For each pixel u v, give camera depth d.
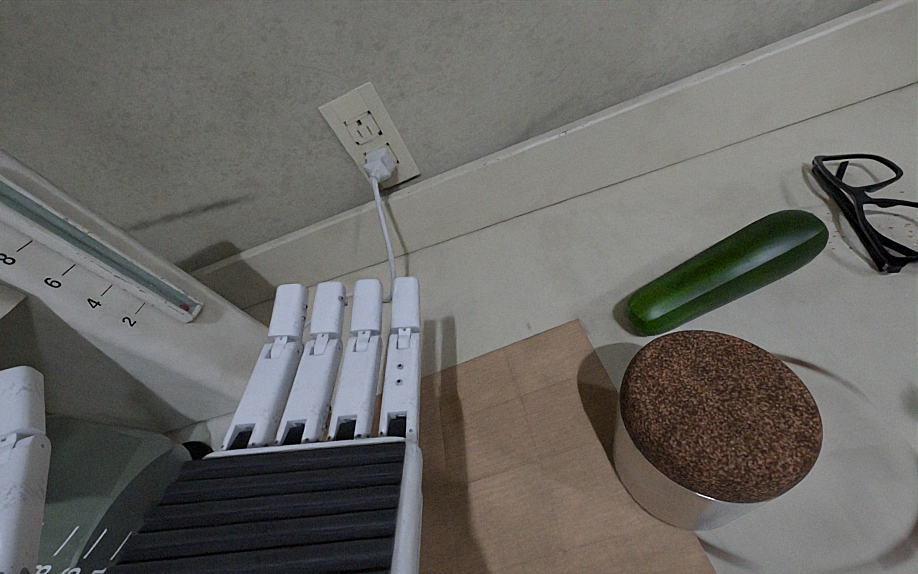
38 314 0.222
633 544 0.191
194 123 0.375
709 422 0.129
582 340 0.286
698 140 0.372
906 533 0.161
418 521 0.105
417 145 0.401
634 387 0.146
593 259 0.346
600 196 0.407
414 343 0.153
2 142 0.383
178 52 0.326
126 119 0.369
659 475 0.143
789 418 0.123
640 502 0.192
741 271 0.235
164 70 0.336
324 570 0.081
